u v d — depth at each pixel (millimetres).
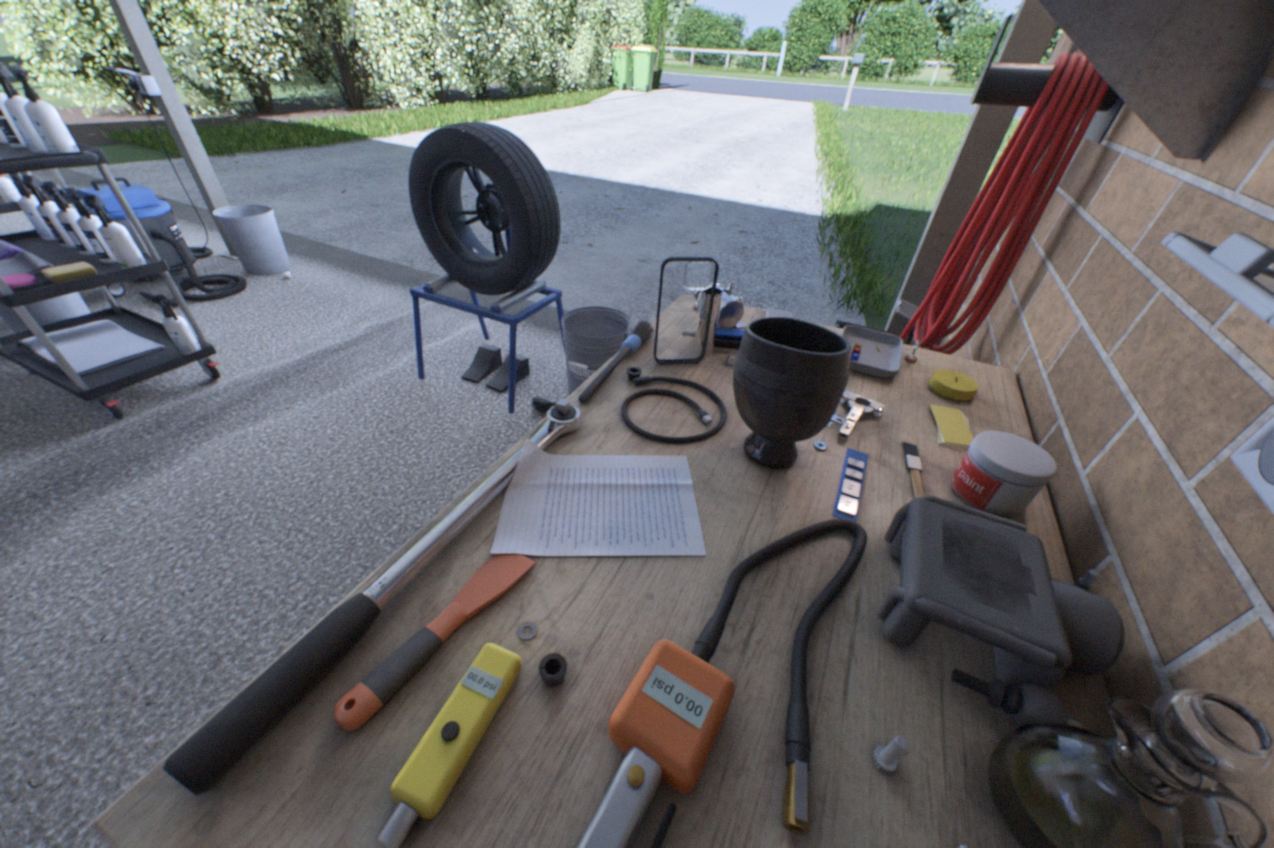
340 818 303
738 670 389
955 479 565
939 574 394
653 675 350
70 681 1188
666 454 594
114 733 1108
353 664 376
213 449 1846
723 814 314
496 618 412
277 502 1657
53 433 1869
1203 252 226
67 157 1584
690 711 332
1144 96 529
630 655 394
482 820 305
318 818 303
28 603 1337
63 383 1861
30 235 2075
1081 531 503
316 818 303
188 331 2088
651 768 308
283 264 3206
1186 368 442
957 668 401
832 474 582
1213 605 340
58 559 1446
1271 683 289
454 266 2054
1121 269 608
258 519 1596
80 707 1146
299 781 317
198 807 305
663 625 416
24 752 1071
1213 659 328
